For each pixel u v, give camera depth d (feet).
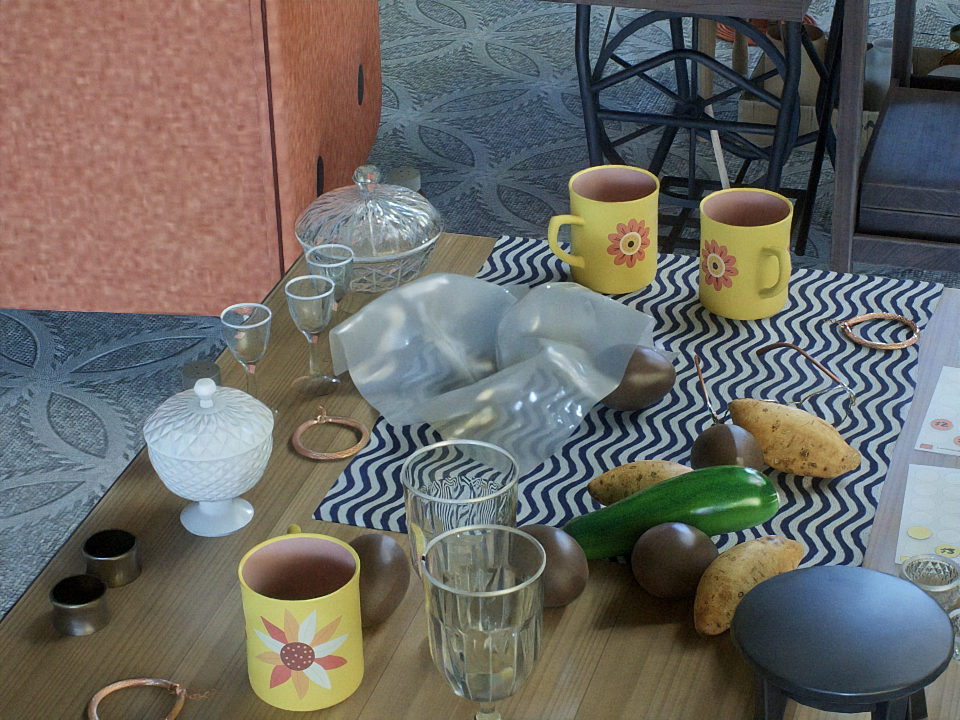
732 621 5.560
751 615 5.159
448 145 14.386
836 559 5.926
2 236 11.281
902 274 12.689
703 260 7.068
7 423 11.463
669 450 6.419
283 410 6.667
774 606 5.188
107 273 11.318
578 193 7.287
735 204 7.164
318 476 6.343
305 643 5.306
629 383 6.487
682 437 6.479
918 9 16.318
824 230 13.199
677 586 5.679
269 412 6.061
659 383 6.497
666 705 5.410
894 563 5.910
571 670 5.538
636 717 5.372
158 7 10.600
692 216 13.402
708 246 7.016
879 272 12.716
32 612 5.801
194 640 5.679
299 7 10.791
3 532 10.588
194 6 10.576
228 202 11.048
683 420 6.562
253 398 6.069
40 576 5.942
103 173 11.048
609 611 5.749
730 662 5.553
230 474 5.930
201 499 5.985
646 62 11.169
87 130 10.947
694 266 7.408
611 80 11.259
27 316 12.473
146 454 6.467
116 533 5.972
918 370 6.794
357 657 5.429
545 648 5.618
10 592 10.159
